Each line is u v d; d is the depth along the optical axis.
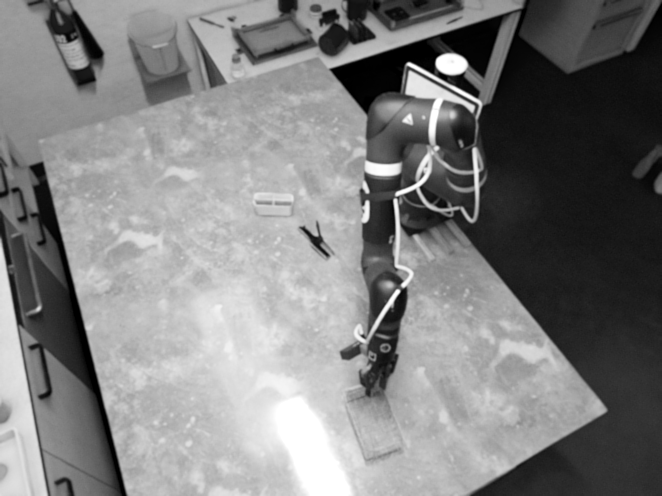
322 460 1.382
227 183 1.963
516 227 2.983
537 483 2.187
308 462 1.379
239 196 1.925
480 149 1.211
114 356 1.555
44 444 1.520
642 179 3.202
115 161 2.032
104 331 1.603
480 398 1.480
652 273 2.800
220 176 1.984
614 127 3.478
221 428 1.431
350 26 2.755
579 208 3.066
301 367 1.535
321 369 1.531
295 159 2.037
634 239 2.933
